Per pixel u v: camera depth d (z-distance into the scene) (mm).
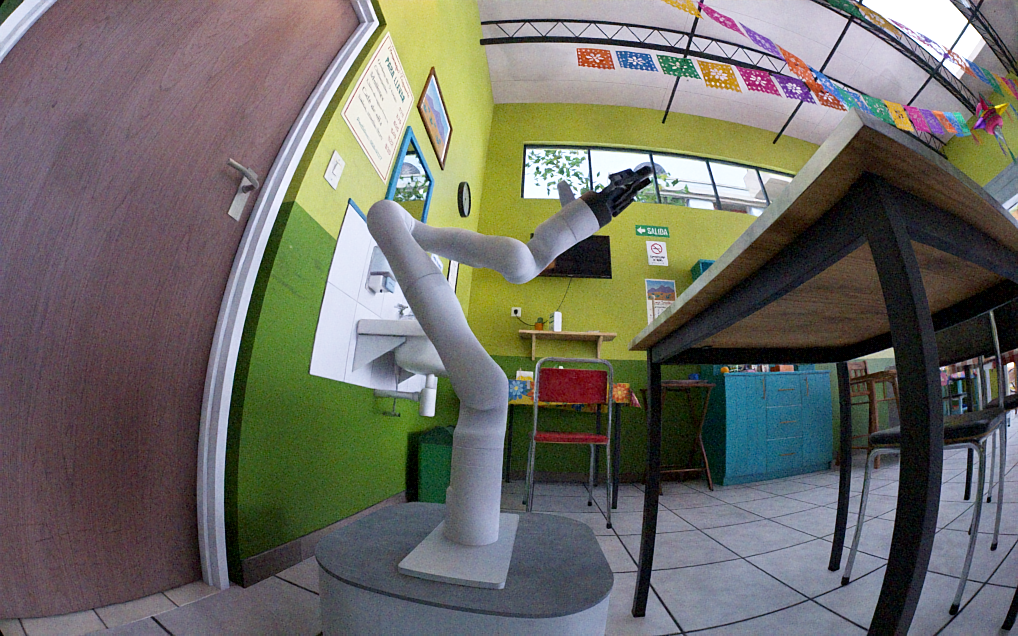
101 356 323
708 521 1337
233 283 660
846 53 1915
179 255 511
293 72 749
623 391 1876
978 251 138
